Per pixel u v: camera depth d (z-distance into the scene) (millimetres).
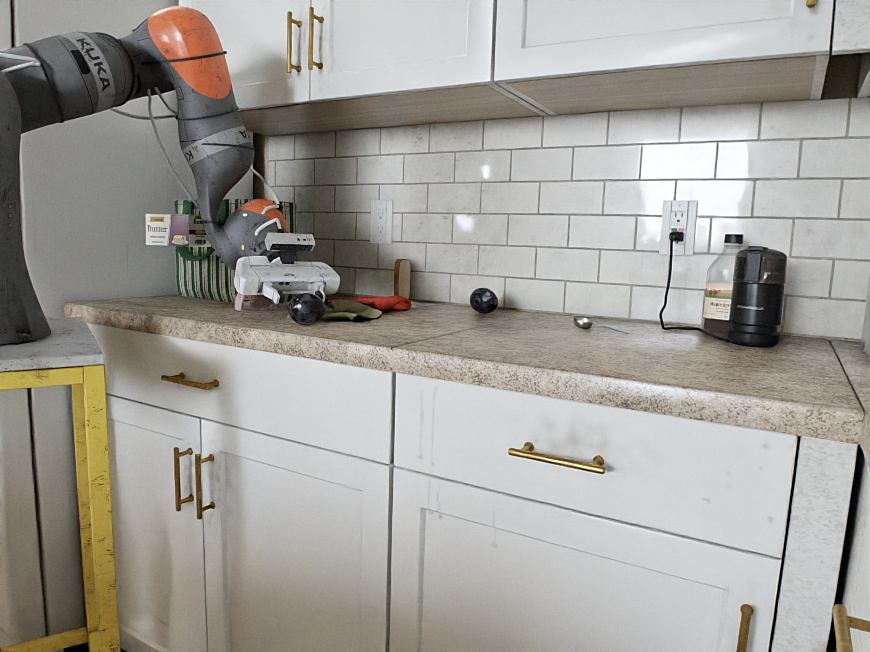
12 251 959
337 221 1746
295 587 1108
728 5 941
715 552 737
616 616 815
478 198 1525
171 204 1594
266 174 1871
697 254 1291
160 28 1126
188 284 1547
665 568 769
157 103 1528
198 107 1178
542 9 1086
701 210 1278
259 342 1067
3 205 930
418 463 938
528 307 1490
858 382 783
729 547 734
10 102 908
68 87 1017
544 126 1424
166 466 1258
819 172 1166
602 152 1365
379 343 958
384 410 959
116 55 1064
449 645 954
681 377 780
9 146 913
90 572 1312
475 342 1000
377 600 1006
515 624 893
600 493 801
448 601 947
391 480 975
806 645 696
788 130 1184
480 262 1540
